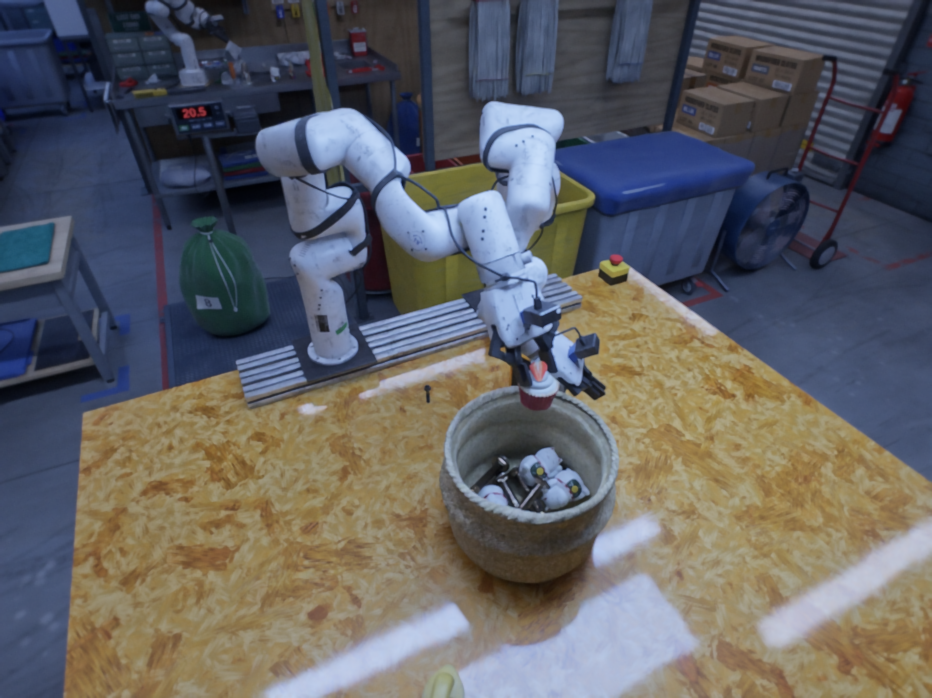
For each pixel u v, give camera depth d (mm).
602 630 927
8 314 2264
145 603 958
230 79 3577
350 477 1171
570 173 2663
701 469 1193
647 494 1142
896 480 1173
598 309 1663
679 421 1304
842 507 1120
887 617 947
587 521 907
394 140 4182
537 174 1046
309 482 1160
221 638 913
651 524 1086
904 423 2438
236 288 2630
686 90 3384
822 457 1221
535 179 1045
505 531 888
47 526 2012
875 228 3917
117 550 1036
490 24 2306
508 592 977
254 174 3910
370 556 1030
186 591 975
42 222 2559
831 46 4247
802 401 1359
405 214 853
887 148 4121
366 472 1182
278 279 3341
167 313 2976
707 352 1506
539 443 1143
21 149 5063
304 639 913
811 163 4631
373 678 868
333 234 1265
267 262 3498
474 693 852
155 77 3599
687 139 3025
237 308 2675
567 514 848
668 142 3002
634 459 1213
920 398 2563
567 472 1083
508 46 2392
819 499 1134
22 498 2106
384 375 1425
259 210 4088
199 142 4258
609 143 2956
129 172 4648
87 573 1000
